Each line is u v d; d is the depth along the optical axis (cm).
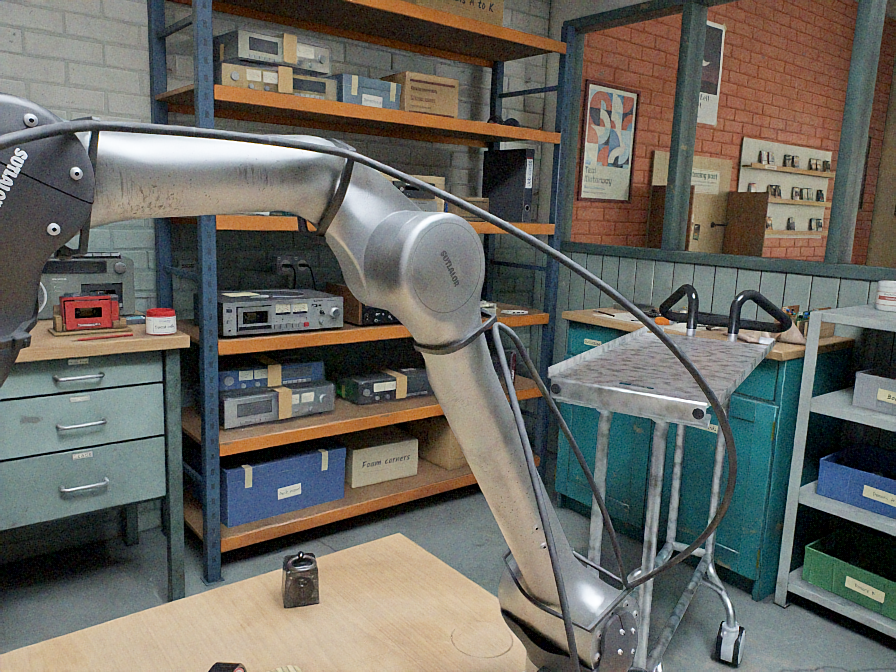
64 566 240.3
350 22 269.8
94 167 30.2
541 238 368.2
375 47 296.2
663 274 312.4
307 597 78.7
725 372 156.7
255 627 74.5
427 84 273.3
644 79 405.3
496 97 330.4
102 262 225.3
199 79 206.3
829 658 207.0
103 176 31.2
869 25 241.9
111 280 227.7
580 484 290.3
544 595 57.7
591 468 285.1
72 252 31.6
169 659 68.8
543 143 362.3
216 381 223.6
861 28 243.4
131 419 202.7
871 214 619.8
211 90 208.8
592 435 283.4
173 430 208.4
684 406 129.4
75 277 221.5
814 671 200.7
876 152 606.6
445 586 83.9
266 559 249.9
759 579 234.1
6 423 183.5
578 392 139.7
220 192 34.8
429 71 314.2
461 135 311.7
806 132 528.2
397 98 268.1
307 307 242.0
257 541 241.4
